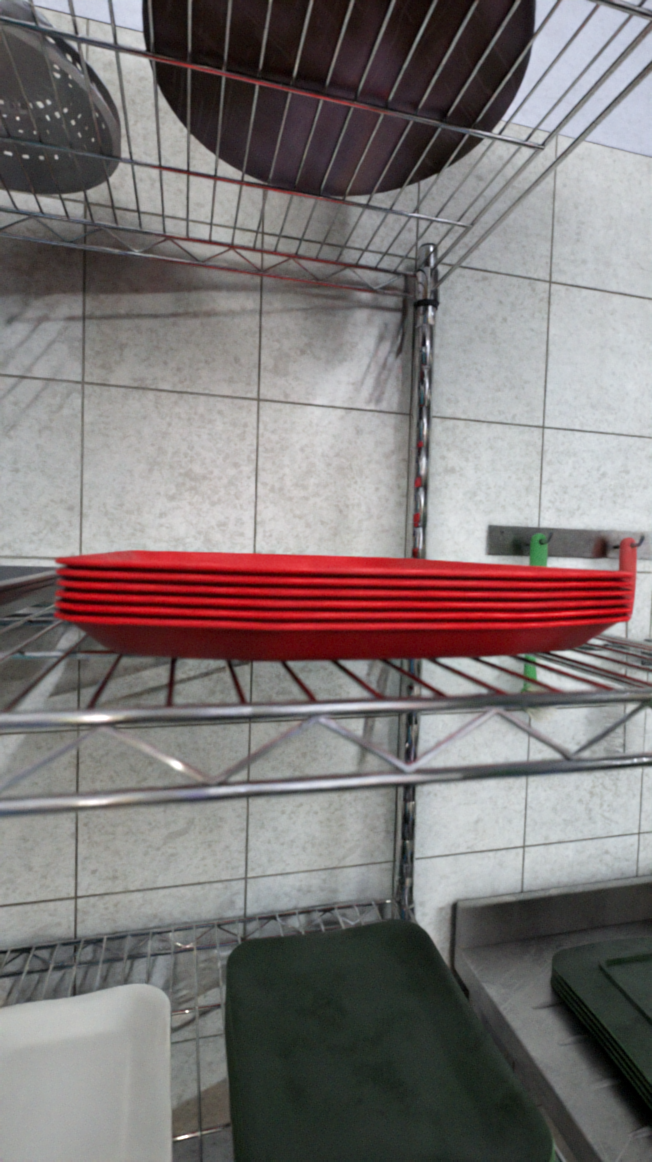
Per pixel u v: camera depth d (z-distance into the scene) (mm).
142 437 654
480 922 767
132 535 656
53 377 628
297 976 511
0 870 638
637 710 228
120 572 229
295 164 510
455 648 262
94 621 229
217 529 680
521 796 802
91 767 657
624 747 789
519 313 766
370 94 429
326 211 695
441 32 376
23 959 648
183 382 662
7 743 634
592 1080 578
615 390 809
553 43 760
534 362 775
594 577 278
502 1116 385
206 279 663
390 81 417
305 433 701
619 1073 587
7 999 646
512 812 800
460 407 751
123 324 643
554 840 819
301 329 694
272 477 693
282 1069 419
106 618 229
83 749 654
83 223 606
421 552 700
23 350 619
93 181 543
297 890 726
